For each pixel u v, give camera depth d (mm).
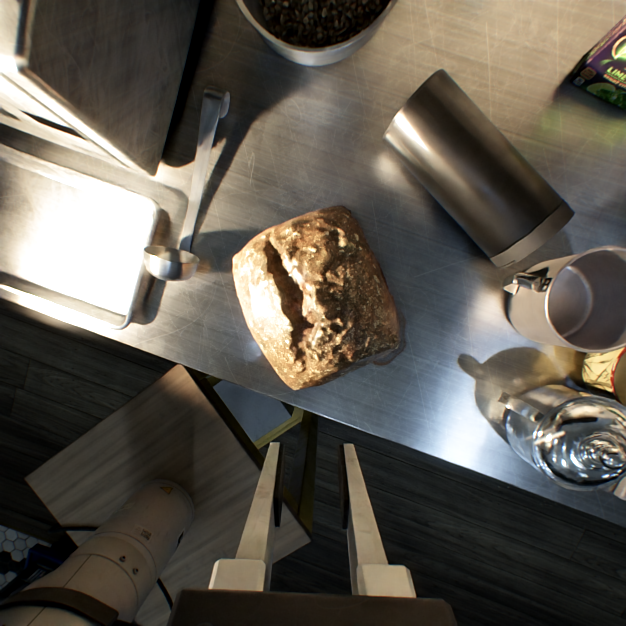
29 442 1511
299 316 355
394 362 431
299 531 542
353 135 400
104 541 402
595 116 377
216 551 560
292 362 372
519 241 340
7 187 441
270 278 347
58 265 449
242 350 445
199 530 557
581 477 340
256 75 400
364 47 386
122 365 1426
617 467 314
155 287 444
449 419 435
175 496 523
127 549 402
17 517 1569
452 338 421
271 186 415
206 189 422
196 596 89
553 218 329
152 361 1412
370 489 1408
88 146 365
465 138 327
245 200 420
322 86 395
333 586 1482
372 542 119
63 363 1447
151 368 1417
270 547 132
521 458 434
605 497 432
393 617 83
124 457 550
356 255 352
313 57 341
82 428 1481
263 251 357
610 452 314
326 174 408
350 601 87
